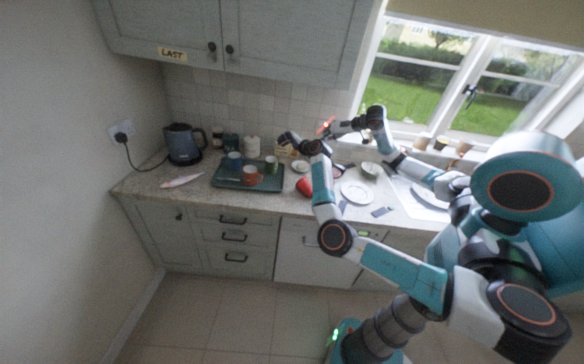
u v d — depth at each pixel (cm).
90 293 92.1
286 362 121.1
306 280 144.7
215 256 130.7
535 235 43.2
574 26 104.4
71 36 70.9
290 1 74.2
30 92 62.1
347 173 135.8
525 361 31.1
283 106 127.9
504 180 33.6
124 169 101.8
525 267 36.7
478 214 47.3
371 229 107.0
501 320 31.3
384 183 132.4
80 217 82.8
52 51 66.1
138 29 80.8
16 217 62.7
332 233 51.5
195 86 122.2
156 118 120.3
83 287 88.3
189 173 112.1
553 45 108.9
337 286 148.7
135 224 111.7
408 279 40.6
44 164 68.1
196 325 129.2
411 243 114.2
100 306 98.5
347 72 87.1
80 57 74.7
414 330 70.6
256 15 76.9
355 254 47.7
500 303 32.4
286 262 130.7
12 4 55.8
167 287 144.3
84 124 79.4
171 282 147.3
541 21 103.6
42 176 68.0
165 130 107.1
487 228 43.7
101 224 92.9
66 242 78.6
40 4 61.6
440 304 36.6
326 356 126.1
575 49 109.6
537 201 31.5
